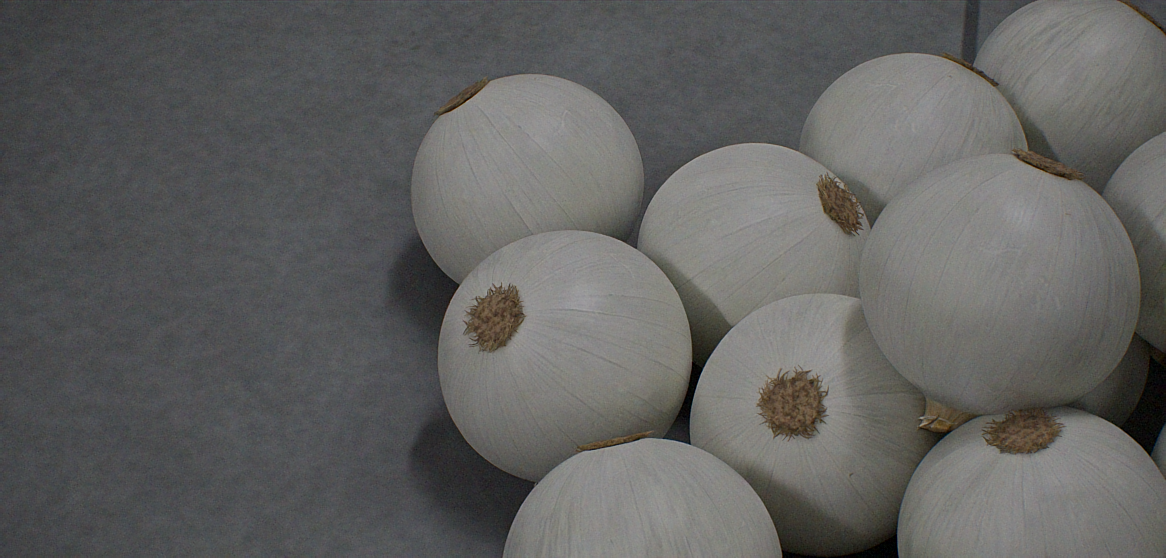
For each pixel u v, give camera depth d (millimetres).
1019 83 941
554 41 1059
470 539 831
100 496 838
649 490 737
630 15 1078
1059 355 748
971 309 743
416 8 1073
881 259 765
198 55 1038
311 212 961
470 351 814
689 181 866
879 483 790
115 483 843
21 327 901
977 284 742
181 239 945
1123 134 935
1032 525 737
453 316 827
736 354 805
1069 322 745
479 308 814
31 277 923
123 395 876
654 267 832
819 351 792
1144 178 806
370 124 1007
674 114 1023
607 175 883
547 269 813
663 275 834
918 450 794
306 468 853
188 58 1036
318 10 1068
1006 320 742
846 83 922
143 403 874
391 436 867
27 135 990
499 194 874
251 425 868
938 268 748
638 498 735
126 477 845
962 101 906
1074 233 748
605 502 736
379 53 1046
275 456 857
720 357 812
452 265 895
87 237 943
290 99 1017
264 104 1014
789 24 1079
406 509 840
